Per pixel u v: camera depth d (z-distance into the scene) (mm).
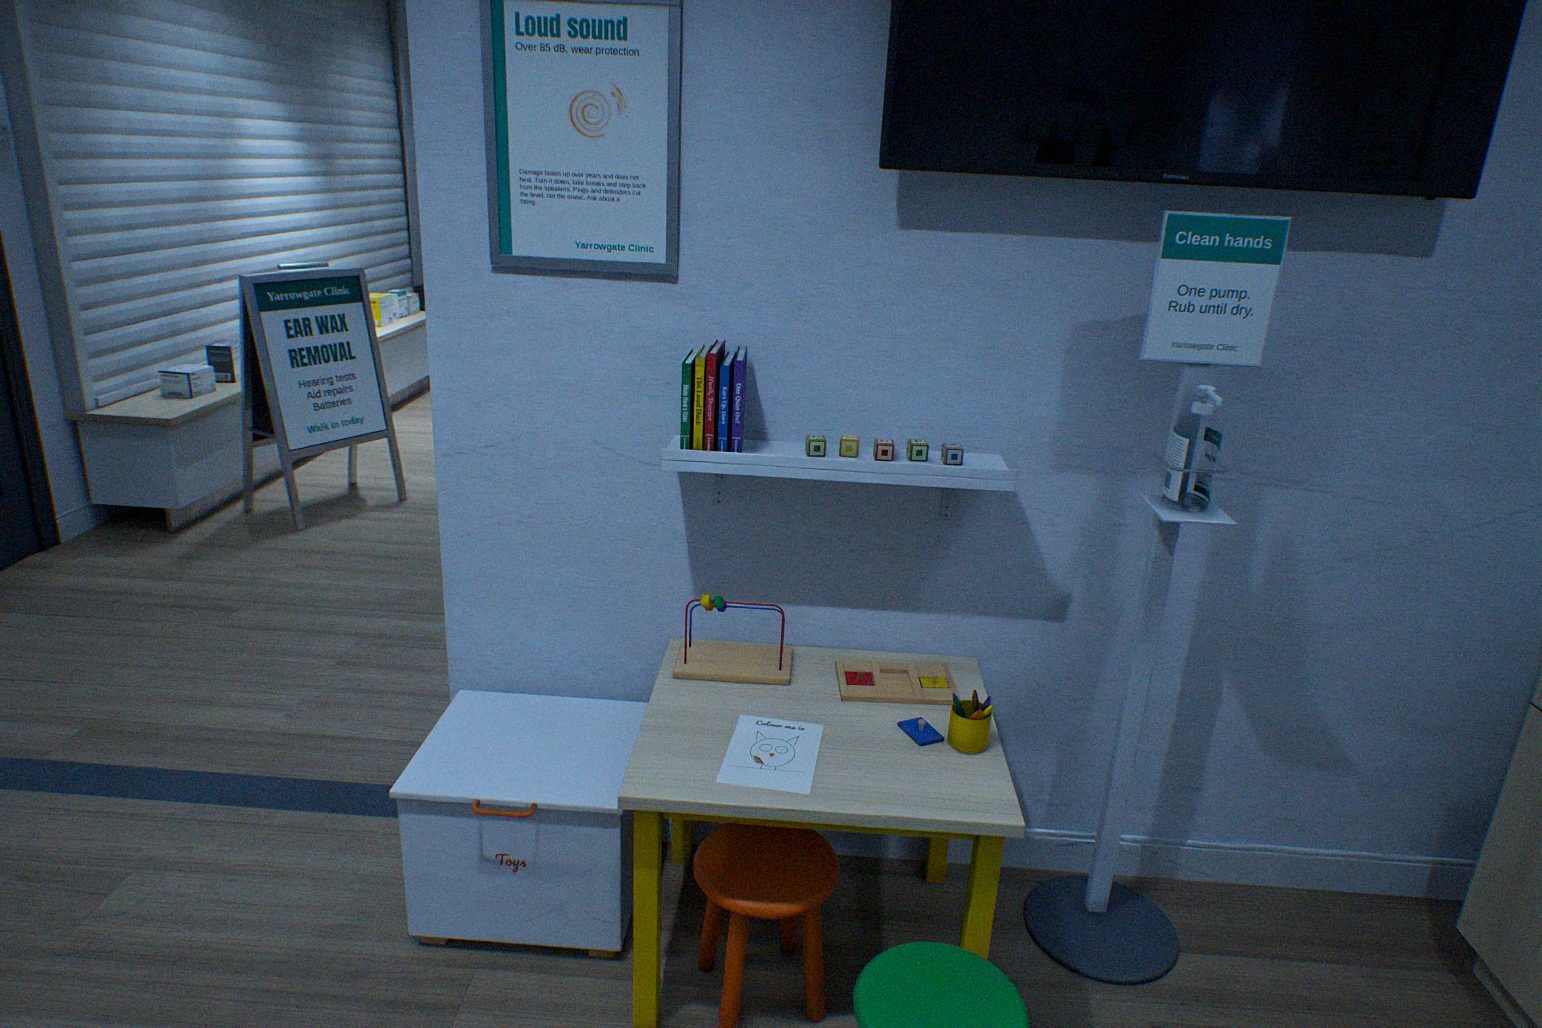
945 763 1684
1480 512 1920
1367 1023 1851
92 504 3809
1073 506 1958
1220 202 1766
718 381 1801
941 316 1854
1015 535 1983
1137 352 1857
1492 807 2123
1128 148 1659
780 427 1937
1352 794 2130
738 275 1849
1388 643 2016
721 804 1552
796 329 1875
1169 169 1666
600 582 2061
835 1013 1813
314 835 2204
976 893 1617
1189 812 2165
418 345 5900
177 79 4103
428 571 3576
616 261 1838
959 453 1834
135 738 2518
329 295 3937
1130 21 1598
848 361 1889
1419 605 1987
